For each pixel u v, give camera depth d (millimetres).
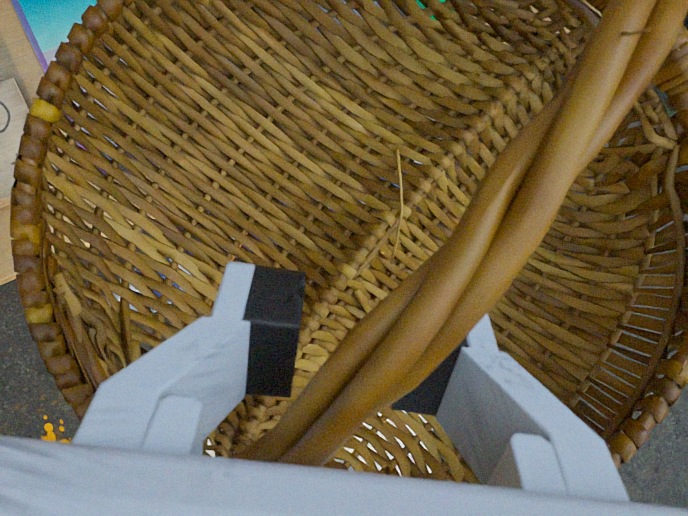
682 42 168
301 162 237
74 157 188
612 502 64
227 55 221
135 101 206
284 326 91
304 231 232
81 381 162
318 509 57
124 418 71
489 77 206
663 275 213
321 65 231
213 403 90
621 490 73
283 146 238
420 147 219
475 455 94
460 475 216
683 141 185
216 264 231
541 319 244
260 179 238
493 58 207
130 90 203
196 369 81
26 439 60
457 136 208
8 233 430
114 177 206
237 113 232
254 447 104
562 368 234
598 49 76
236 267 101
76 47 156
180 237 224
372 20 216
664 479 1219
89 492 55
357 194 227
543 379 235
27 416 1001
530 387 86
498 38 202
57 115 160
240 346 90
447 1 203
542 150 79
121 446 68
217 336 86
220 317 90
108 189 204
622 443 181
